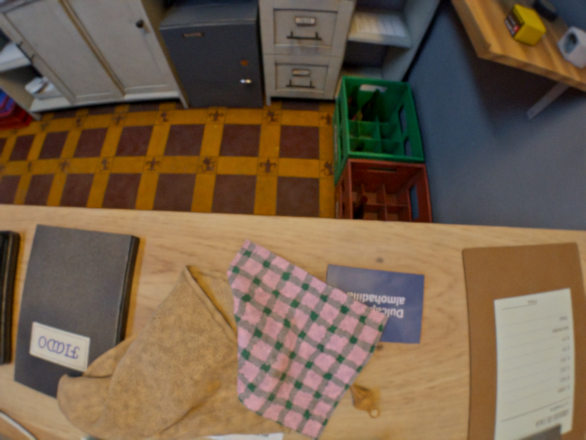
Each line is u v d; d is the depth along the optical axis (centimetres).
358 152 105.4
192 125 147.3
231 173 138.8
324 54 110.9
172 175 139.0
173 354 25.3
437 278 31.0
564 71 31.5
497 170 65.3
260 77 130.1
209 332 27.1
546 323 28.4
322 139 143.8
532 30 29.8
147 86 135.6
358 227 32.8
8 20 79.2
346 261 31.7
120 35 102.1
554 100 43.8
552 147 45.9
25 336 27.4
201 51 111.6
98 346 27.4
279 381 26.4
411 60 118.2
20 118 142.6
